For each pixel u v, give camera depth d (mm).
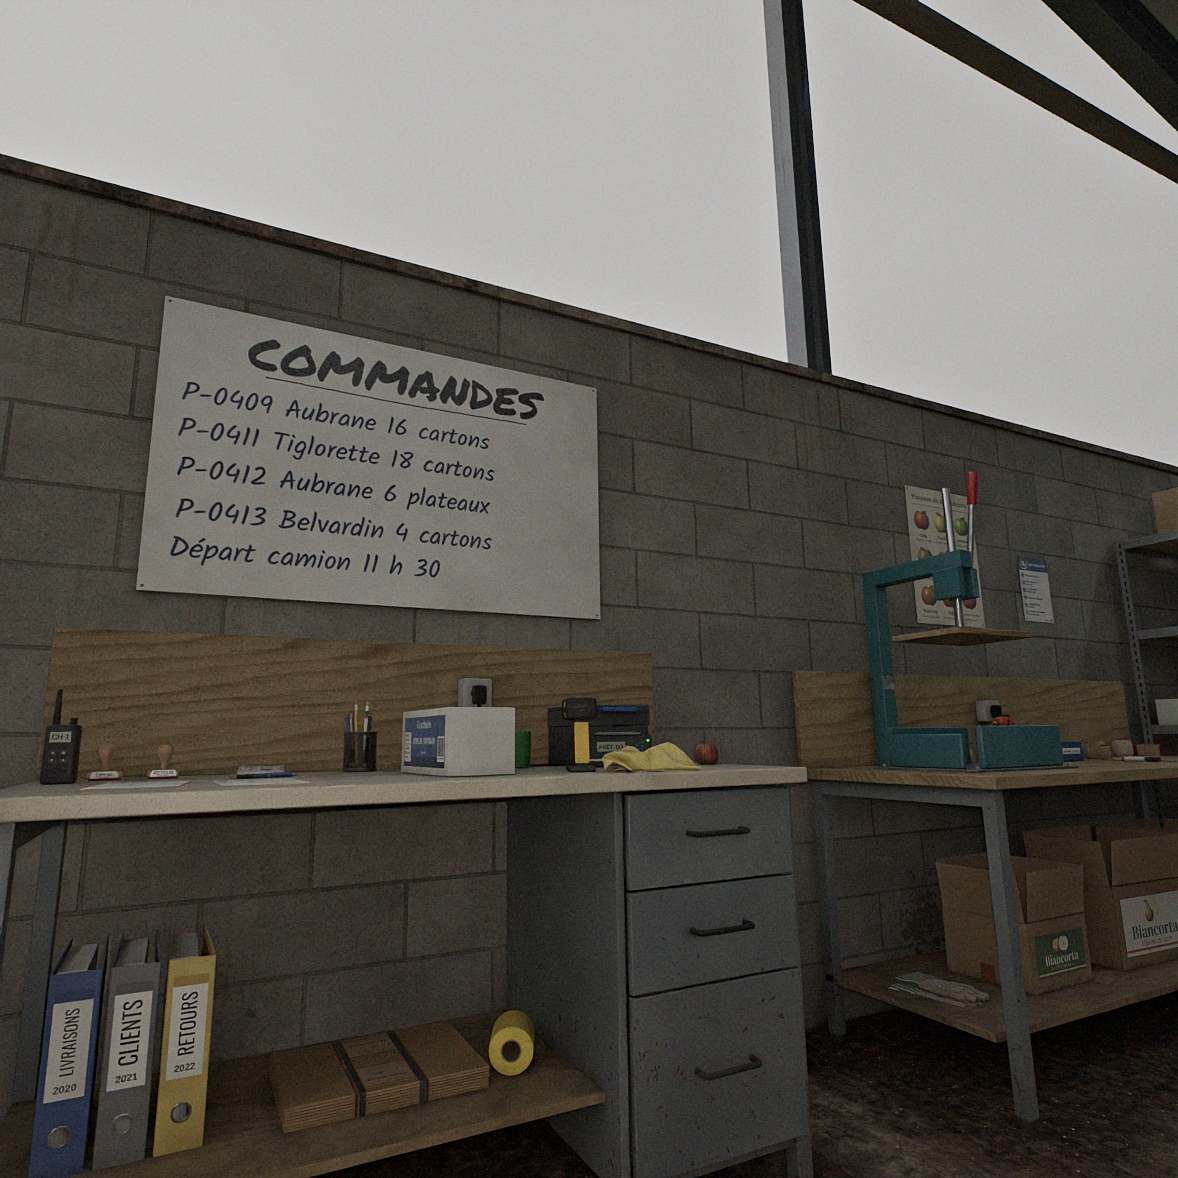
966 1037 2516
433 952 2093
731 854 1710
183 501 1994
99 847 1797
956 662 3258
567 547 2485
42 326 1932
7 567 1811
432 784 1419
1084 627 3719
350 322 2302
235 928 1892
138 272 2057
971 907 2504
